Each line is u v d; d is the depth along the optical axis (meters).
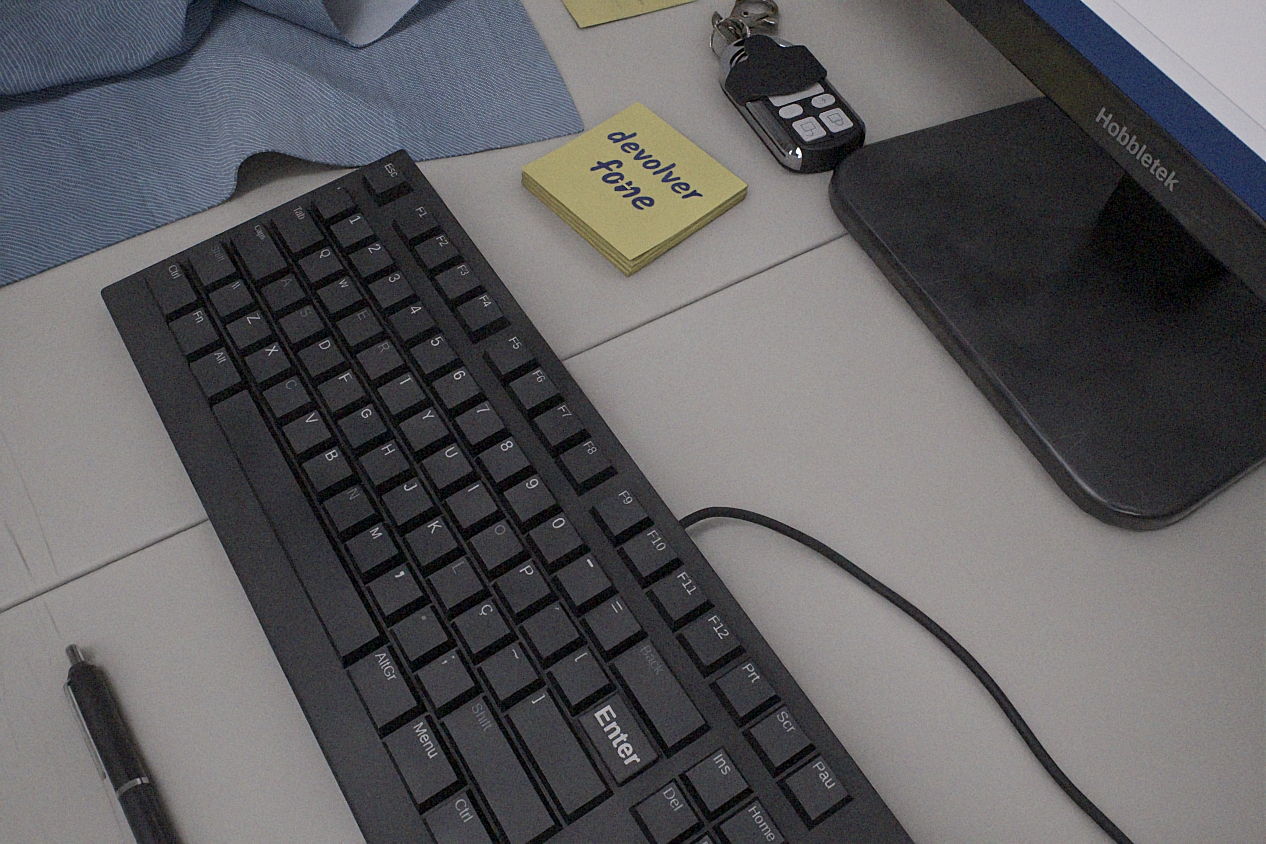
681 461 0.430
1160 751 0.375
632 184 0.500
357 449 0.402
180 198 0.492
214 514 0.396
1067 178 0.509
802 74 0.529
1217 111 0.373
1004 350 0.451
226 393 0.417
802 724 0.351
